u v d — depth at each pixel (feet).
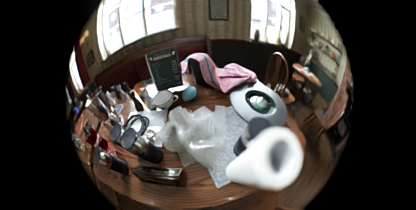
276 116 0.939
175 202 0.392
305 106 4.021
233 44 3.682
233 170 0.409
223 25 3.005
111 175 0.319
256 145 0.240
